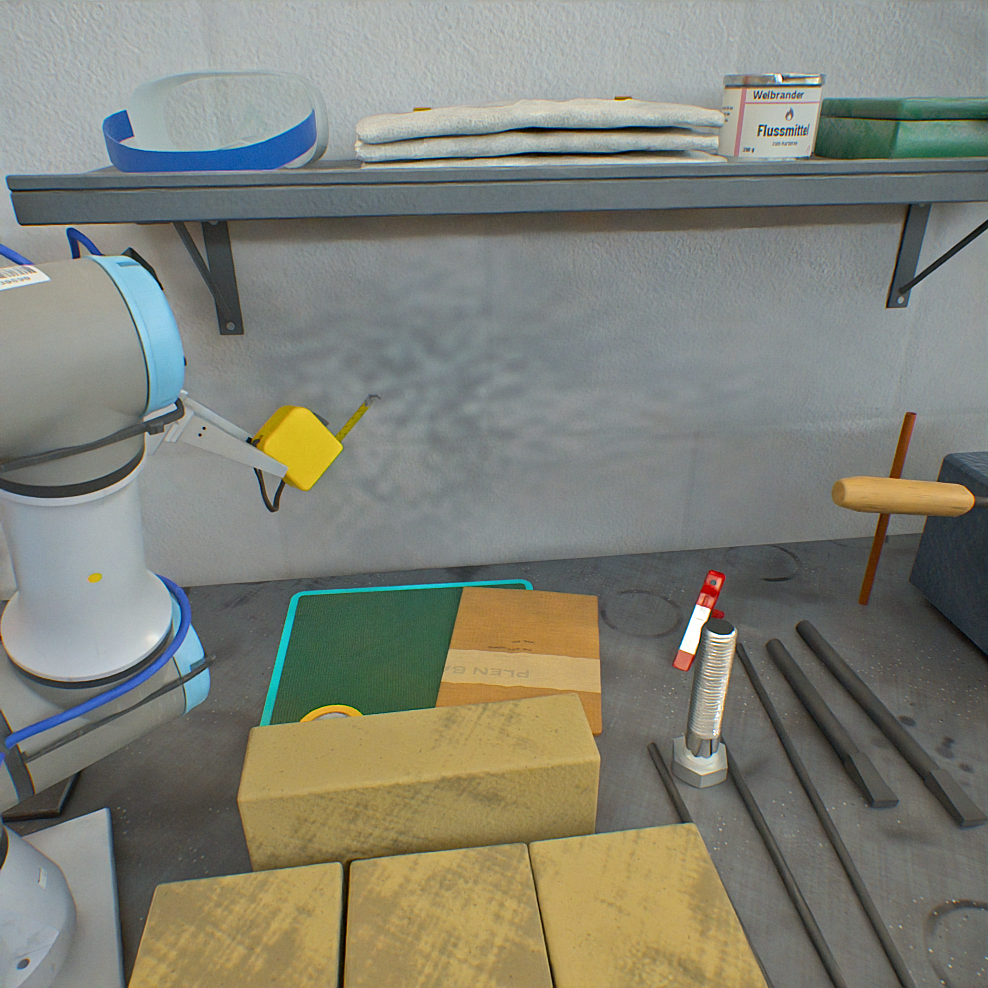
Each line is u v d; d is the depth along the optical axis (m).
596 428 0.915
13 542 0.385
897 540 0.962
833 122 0.713
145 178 0.524
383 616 0.824
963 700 0.709
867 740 0.666
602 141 0.574
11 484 0.348
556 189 0.560
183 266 0.778
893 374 0.932
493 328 0.846
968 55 0.779
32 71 0.689
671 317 0.865
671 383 0.901
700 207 0.579
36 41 0.679
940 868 0.556
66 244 0.755
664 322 0.867
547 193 0.560
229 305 0.795
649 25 0.732
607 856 0.494
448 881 0.479
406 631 0.801
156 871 0.559
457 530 0.955
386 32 0.709
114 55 0.691
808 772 0.636
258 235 0.773
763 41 0.750
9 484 0.349
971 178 0.593
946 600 0.793
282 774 0.491
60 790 0.612
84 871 0.547
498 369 0.867
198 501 0.895
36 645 0.424
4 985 0.455
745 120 0.666
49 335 0.314
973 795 0.614
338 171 0.537
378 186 0.545
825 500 1.002
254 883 0.479
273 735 0.521
